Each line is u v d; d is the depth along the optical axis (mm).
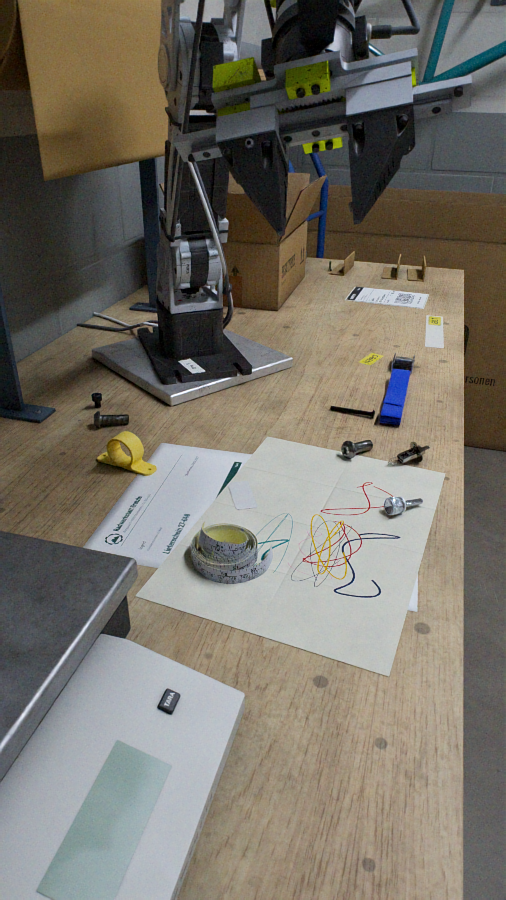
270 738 402
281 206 421
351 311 1183
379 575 539
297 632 481
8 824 304
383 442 744
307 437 752
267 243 1118
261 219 1084
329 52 405
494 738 1412
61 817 313
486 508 2194
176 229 786
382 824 356
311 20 403
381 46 2268
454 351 1009
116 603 417
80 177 1033
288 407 822
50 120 660
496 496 2260
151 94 865
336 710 421
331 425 779
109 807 323
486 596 1810
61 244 1010
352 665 455
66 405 816
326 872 334
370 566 549
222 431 761
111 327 1065
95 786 329
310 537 583
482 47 2189
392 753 395
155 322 1024
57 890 288
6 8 591
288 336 1058
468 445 2569
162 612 497
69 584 415
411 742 401
